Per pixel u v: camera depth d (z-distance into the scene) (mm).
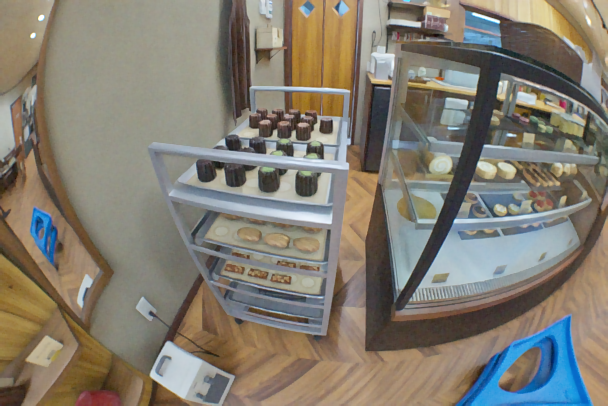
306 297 800
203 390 291
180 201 471
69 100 323
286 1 2040
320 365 642
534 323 433
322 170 377
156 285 647
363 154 2030
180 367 313
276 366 624
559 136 578
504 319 553
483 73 246
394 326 526
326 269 532
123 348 250
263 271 694
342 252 1250
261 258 759
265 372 587
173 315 698
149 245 655
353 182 1924
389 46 2113
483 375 269
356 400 449
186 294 837
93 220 409
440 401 268
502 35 365
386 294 601
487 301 439
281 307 750
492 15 1757
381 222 871
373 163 1995
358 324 834
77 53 316
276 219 442
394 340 591
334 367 632
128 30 501
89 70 383
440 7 1662
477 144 274
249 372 573
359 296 978
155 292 630
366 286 978
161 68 701
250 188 514
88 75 383
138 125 623
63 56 257
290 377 577
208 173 515
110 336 226
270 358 659
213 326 761
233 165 507
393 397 430
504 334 538
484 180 682
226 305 713
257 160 388
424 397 365
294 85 2475
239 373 556
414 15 1941
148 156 680
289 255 565
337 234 436
